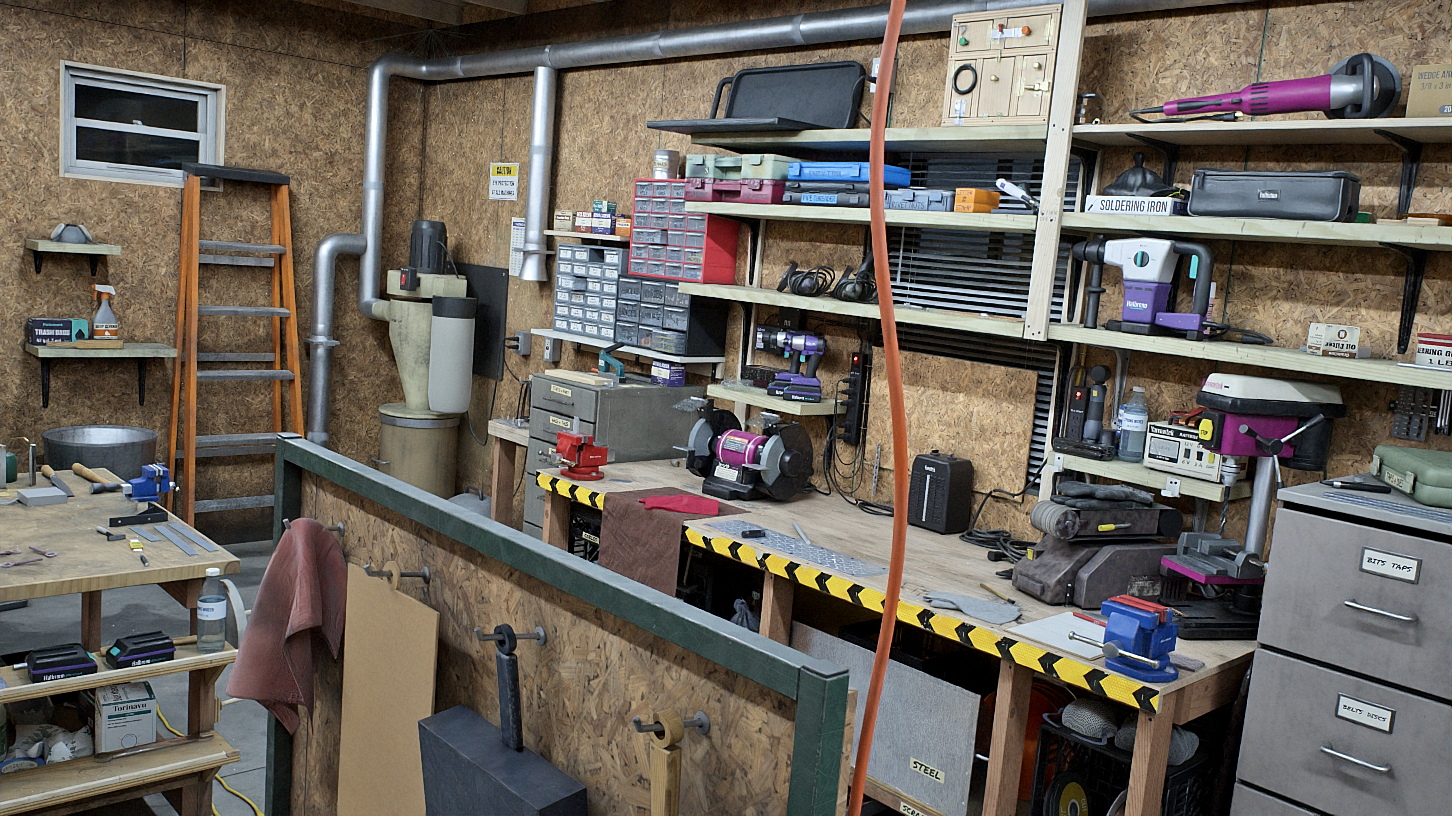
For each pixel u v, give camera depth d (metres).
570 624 1.048
